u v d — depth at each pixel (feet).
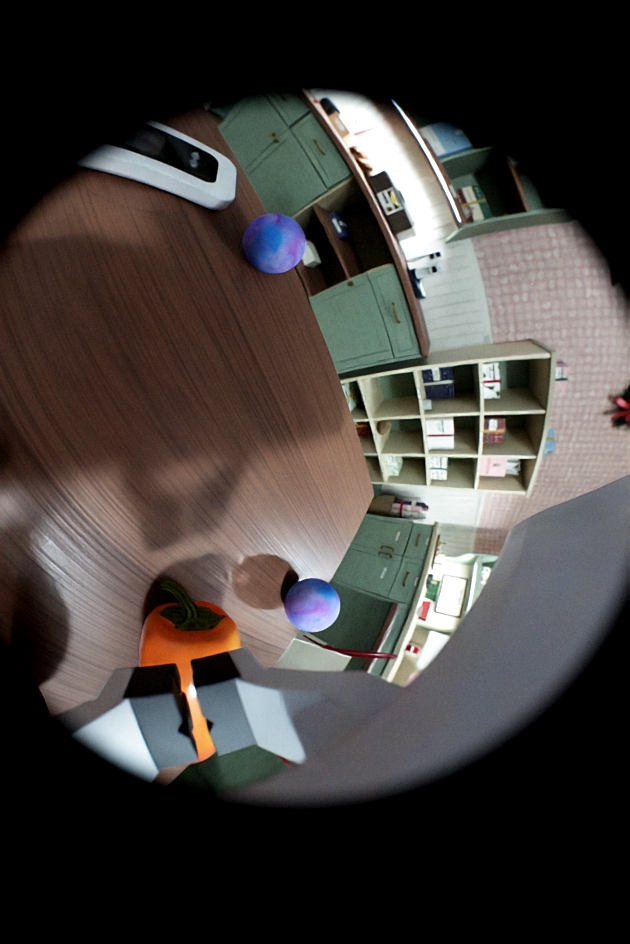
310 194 2.069
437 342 3.567
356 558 5.174
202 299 0.262
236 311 0.309
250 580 0.337
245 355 0.329
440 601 4.522
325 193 2.002
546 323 1.994
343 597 1.413
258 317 0.345
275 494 0.385
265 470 0.367
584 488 2.647
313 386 0.469
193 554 0.264
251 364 0.339
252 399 0.344
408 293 2.490
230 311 0.301
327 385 0.512
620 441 1.658
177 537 0.248
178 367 0.248
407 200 2.054
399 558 4.614
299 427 0.433
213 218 0.246
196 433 0.273
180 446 0.256
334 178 1.738
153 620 0.170
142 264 0.185
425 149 1.015
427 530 4.878
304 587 0.369
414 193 1.898
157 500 0.231
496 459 3.464
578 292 1.279
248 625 0.327
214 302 0.277
